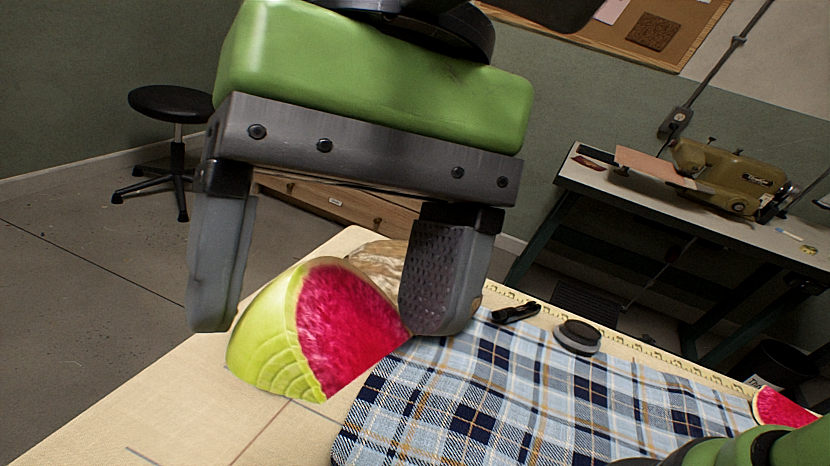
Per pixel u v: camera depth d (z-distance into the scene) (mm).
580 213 2201
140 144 2206
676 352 2038
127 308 1471
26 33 1536
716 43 1682
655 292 2270
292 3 119
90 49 1749
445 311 165
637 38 1742
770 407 540
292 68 120
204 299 127
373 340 162
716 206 1618
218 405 388
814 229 1726
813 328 2090
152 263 1677
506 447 424
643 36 1732
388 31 131
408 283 190
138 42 1906
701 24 1660
